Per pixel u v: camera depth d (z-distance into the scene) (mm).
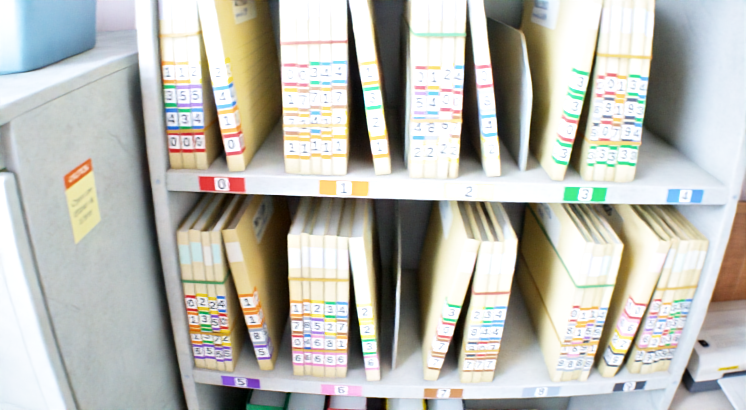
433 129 645
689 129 725
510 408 1194
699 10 675
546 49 729
